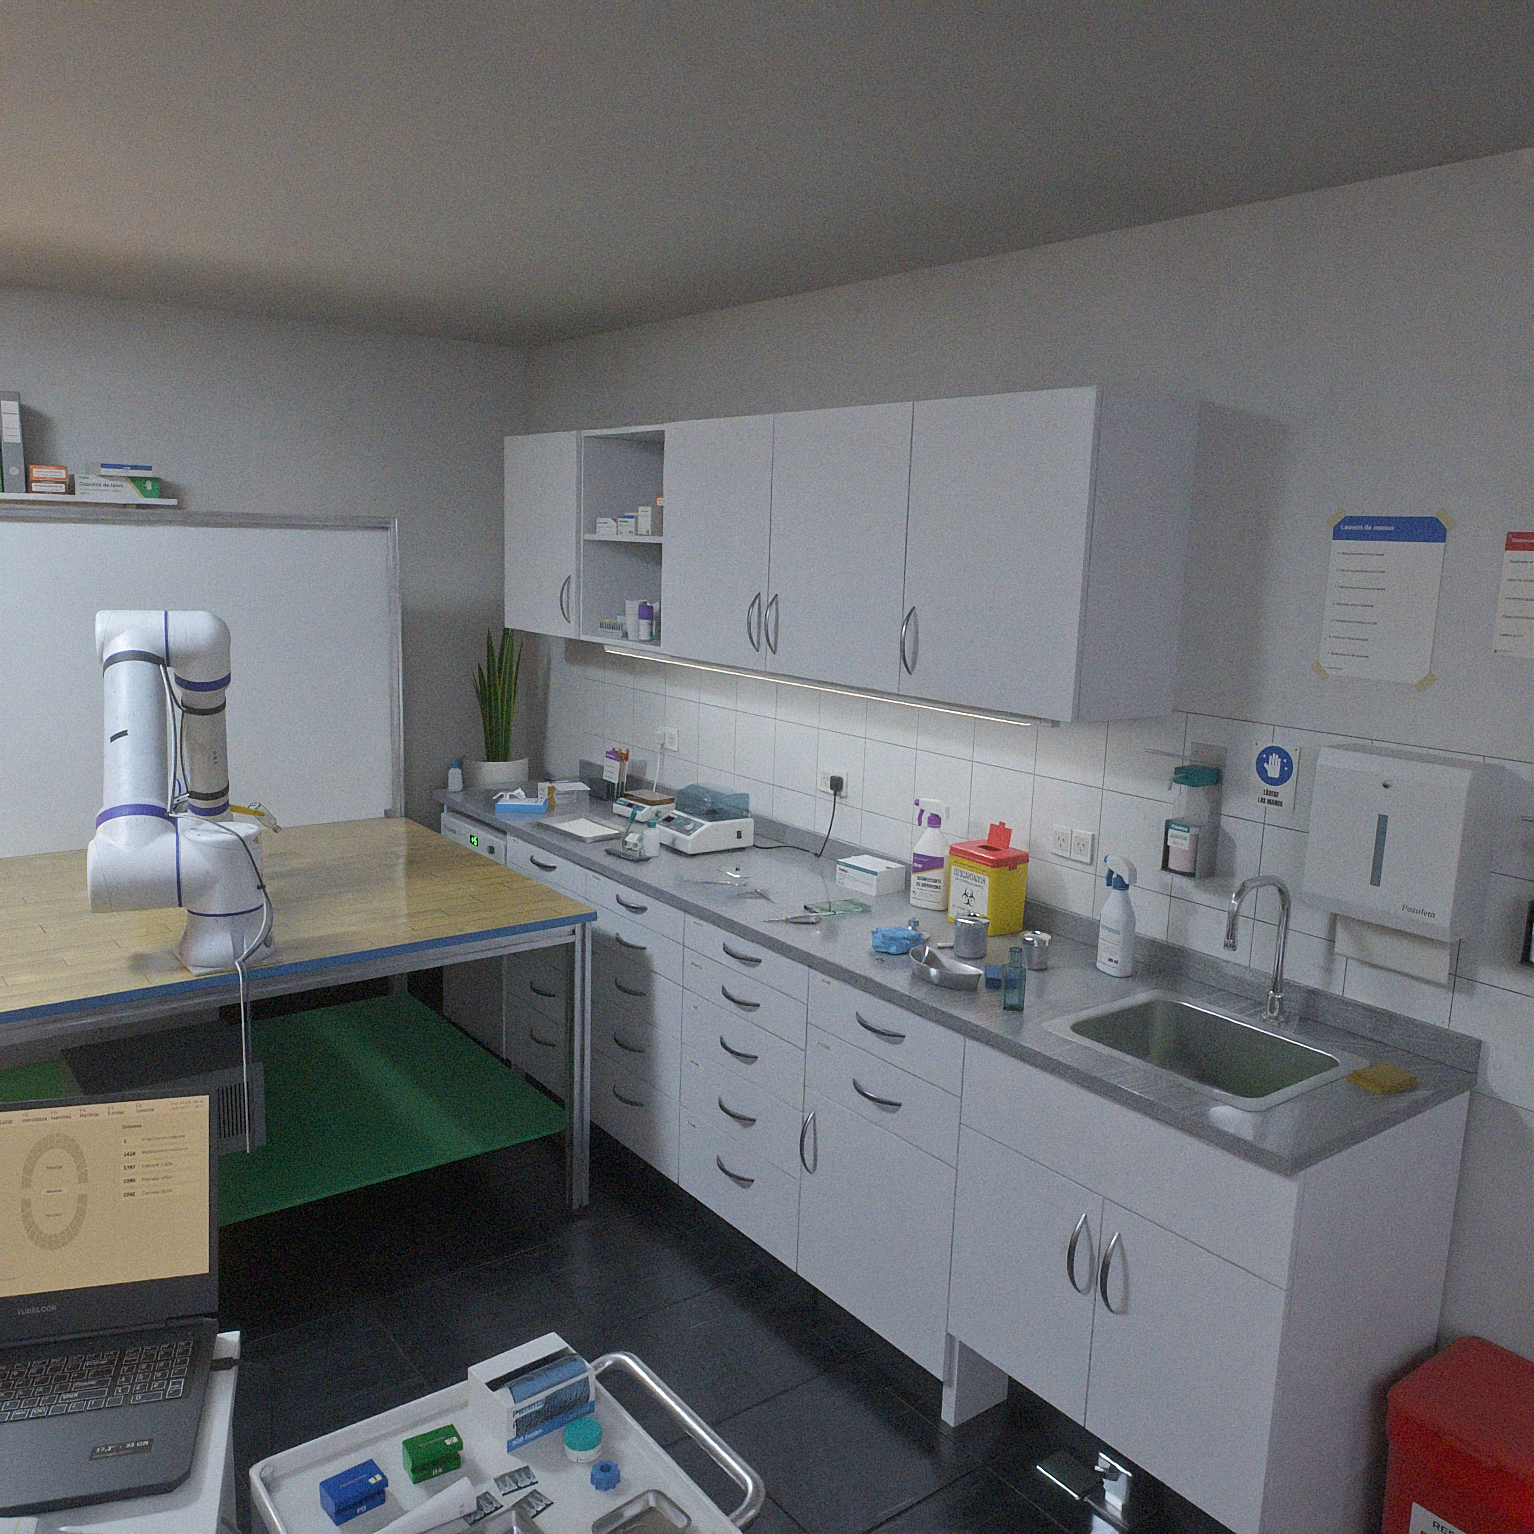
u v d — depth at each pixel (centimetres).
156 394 419.5
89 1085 308.9
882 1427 267.4
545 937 327.7
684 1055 335.4
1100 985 270.0
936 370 324.1
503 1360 152.8
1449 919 220.8
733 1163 321.3
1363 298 237.5
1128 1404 228.1
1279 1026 250.0
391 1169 319.1
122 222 301.4
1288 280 248.7
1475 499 224.8
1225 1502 213.5
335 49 186.3
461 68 192.4
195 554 383.6
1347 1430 222.5
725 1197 325.4
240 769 401.3
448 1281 314.0
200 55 190.4
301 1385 274.6
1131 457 255.4
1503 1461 200.8
